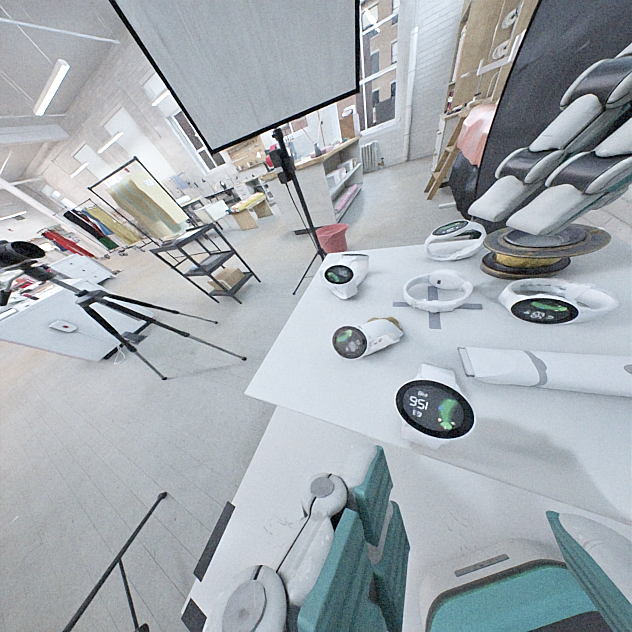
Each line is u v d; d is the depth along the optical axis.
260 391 0.232
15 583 0.750
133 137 5.672
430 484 0.621
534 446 0.135
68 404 1.473
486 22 2.178
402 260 0.345
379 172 4.333
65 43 3.616
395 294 0.287
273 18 0.472
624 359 0.136
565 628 0.309
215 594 0.584
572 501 0.114
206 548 0.664
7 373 2.224
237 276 1.856
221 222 5.648
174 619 0.573
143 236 9.413
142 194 2.191
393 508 0.070
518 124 0.371
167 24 0.451
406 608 0.479
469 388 0.172
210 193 6.610
